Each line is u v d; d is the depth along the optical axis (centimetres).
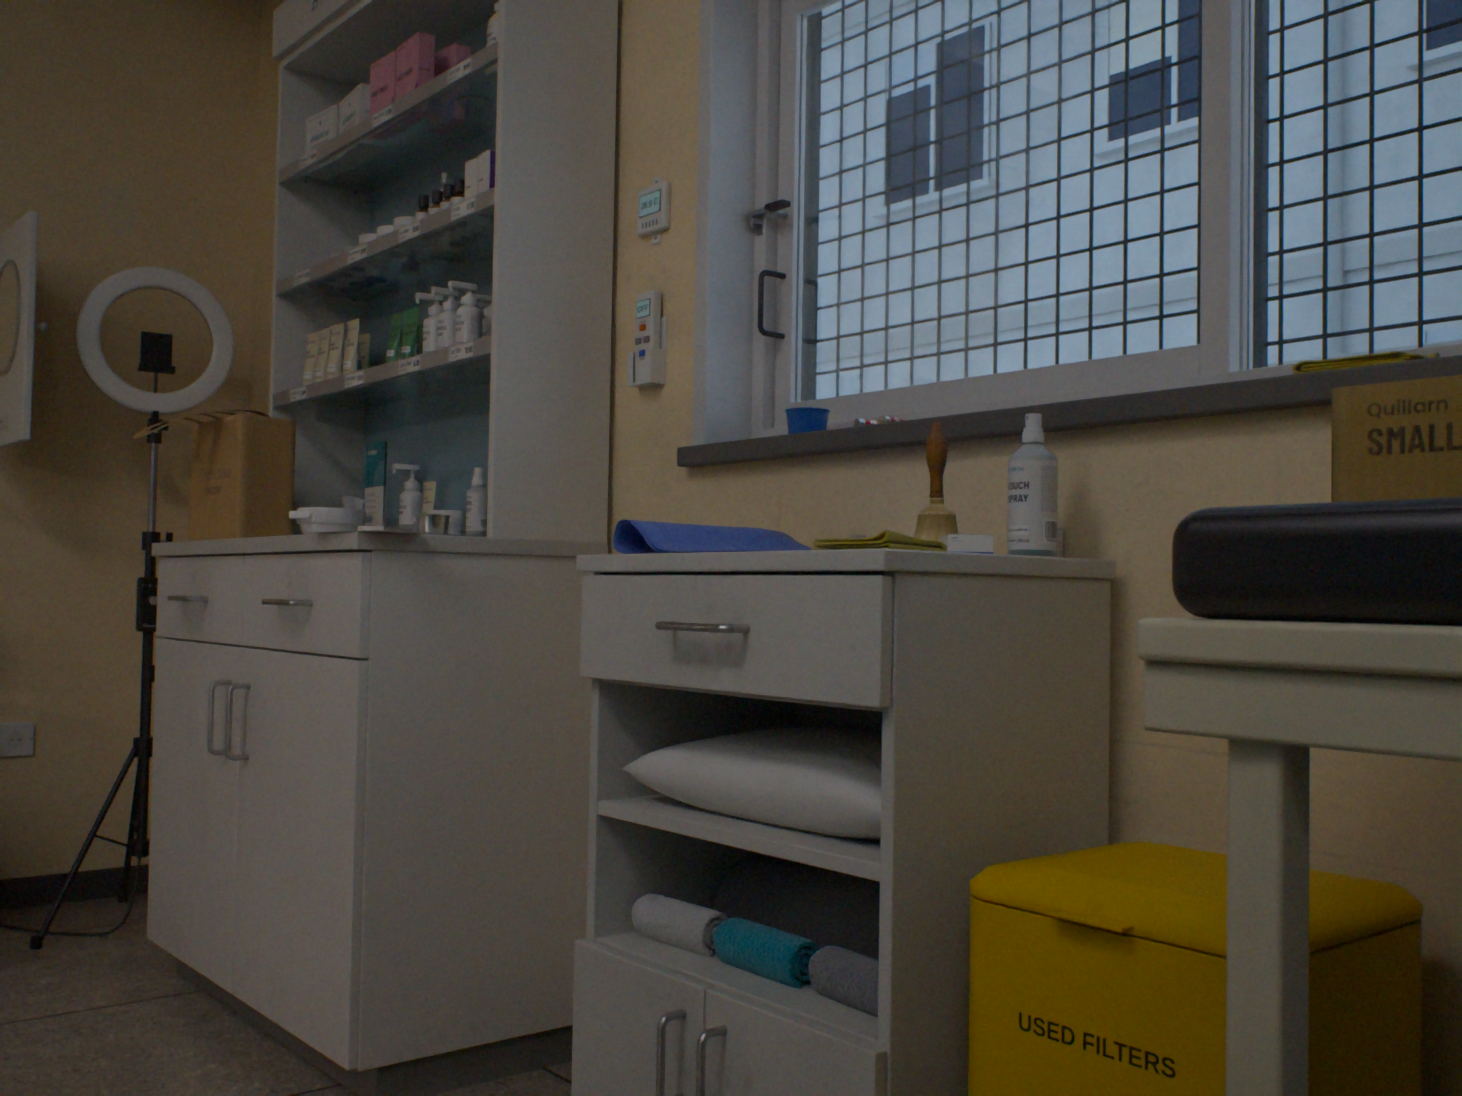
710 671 156.1
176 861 274.1
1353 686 74.0
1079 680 155.6
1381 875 137.0
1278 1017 78.0
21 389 308.0
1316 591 76.0
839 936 166.4
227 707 244.0
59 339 351.3
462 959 222.6
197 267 373.7
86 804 353.9
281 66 306.6
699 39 228.5
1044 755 151.4
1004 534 175.3
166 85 369.2
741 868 186.1
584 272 239.4
